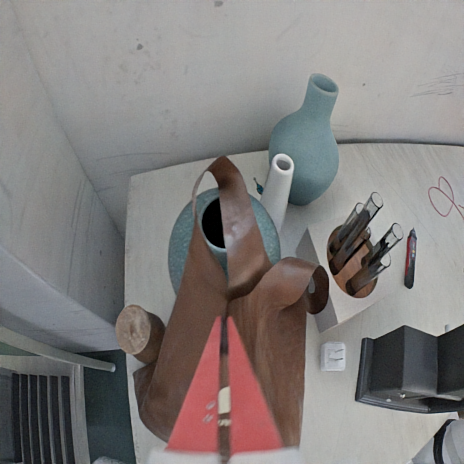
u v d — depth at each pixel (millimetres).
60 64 315
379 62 462
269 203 406
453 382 202
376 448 294
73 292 420
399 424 308
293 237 477
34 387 582
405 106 589
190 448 59
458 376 196
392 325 396
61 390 582
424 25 361
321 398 344
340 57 451
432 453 325
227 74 452
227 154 635
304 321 363
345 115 599
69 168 449
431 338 272
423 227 507
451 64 443
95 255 558
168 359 177
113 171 569
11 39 205
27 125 285
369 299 333
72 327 549
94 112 424
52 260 356
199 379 94
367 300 333
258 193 522
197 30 365
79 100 389
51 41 274
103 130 467
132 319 298
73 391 624
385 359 310
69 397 608
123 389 924
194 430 66
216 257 284
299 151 404
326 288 343
